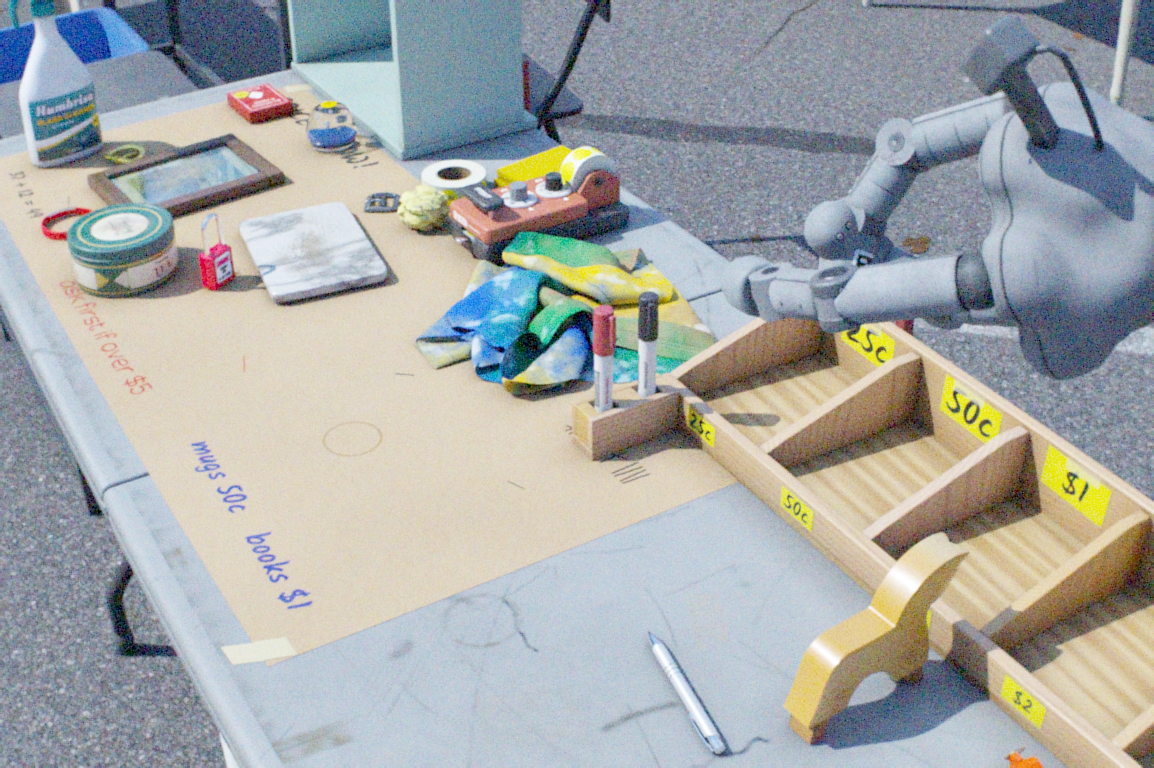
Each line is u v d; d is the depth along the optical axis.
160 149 1.995
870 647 1.059
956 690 1.124
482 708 1.117
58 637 2.248
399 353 1.544
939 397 1.370
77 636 2.251
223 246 1.657
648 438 1.407
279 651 1.168
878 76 4.185
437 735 1.093
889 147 0.647
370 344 1.559
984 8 4.715
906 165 0.646
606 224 1.759
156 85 2.371
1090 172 0.545
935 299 0.576
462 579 1.243
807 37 4.454
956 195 3.532
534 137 2.005
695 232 3.369
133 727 2.089
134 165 1.912
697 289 1.652
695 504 1.327
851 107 3.989
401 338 1.569
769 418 1.417
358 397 1.475
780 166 3.667
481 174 1.842
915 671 1.122
